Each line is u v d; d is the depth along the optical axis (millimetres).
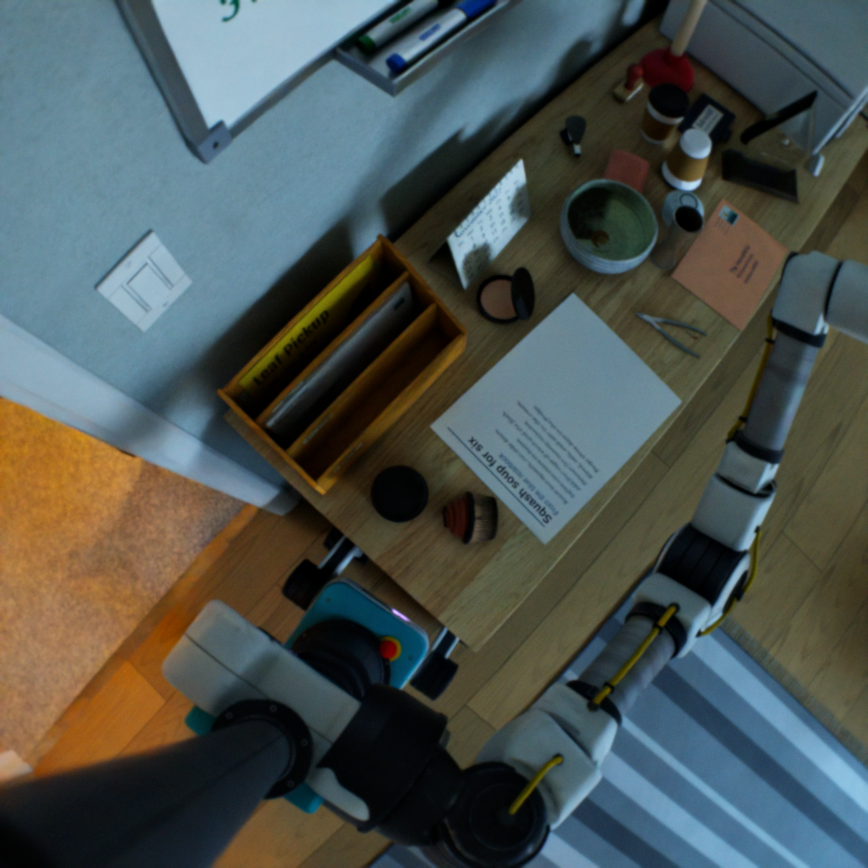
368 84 635
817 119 928
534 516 902
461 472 914
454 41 526
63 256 472
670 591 713
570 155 1002
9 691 1607
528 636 1649
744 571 728
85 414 633
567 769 575
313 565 1369
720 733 1590
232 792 240
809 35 837
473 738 1603
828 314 619
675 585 725
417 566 892
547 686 1626
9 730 1585
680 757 1581
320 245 835
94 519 1697
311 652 976
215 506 1705
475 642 874
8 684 1610
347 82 605
